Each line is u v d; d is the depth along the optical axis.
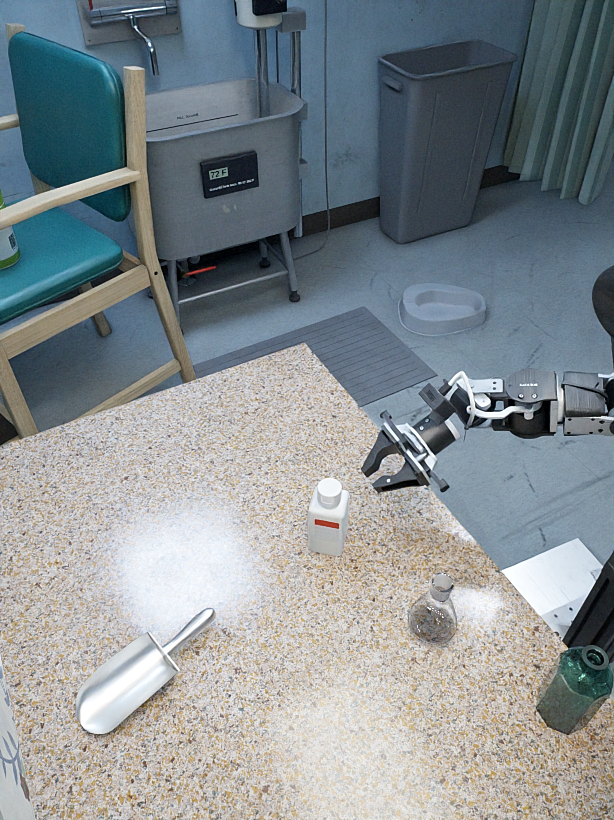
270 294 2.802
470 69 2.593
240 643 0.941
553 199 3.411
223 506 1.115
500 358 2.500
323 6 2.519
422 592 0.999
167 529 1.082
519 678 0.905
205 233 2.328
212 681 0.902
